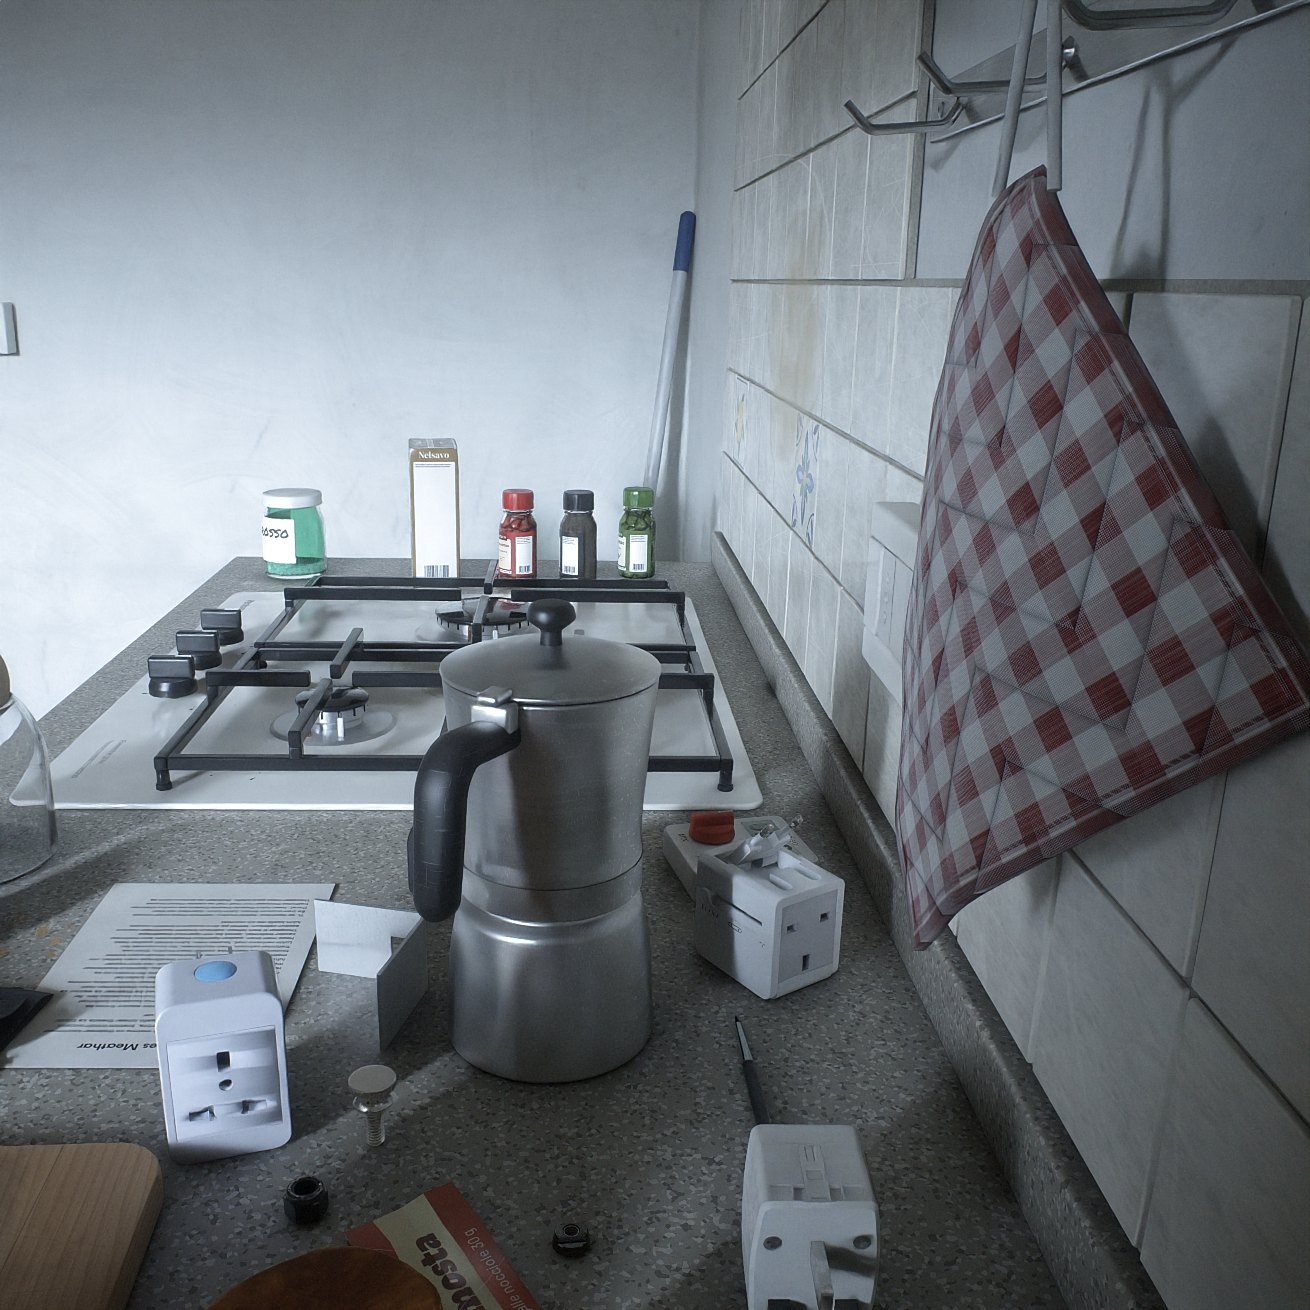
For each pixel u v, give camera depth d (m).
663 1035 0.588
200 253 1.969
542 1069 0.546
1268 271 0.342
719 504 1.632
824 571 0.911
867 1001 0.621
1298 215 0.328
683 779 0.880
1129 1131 0.404
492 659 0.527
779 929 0.605
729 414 1.472
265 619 1.254
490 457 2.092
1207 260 0.376
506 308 2.025
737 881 0.622
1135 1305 0.383
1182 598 0.312
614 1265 0.448
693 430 2.017
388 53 1.905
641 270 2.022
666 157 1.976
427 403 2.061
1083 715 0.334
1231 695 0.305
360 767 0.839
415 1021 0.593
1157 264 0.409
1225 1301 0.341
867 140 0.782
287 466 2.074
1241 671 0.303
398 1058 0.565
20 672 2.144
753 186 1.286
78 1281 0.408
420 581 1.341
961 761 0.375
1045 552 0.344
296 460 2.072
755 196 1.271
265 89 1.907
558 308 2.030
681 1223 0.469
